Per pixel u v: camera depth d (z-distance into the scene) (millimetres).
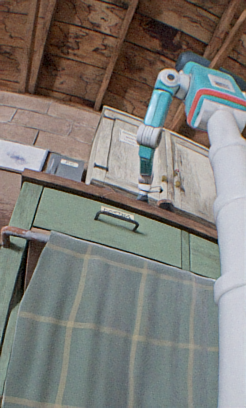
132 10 1140
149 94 1724
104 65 1561
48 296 535
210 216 1263
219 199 505
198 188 1315
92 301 544
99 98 1692
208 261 800
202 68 642
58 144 1483
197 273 775
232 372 388
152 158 874
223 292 445
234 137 523
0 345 572
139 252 732
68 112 1603
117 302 570
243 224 445
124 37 1375
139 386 547
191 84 674
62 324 530
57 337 520
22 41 1404
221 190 523
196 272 773
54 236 575
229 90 592
